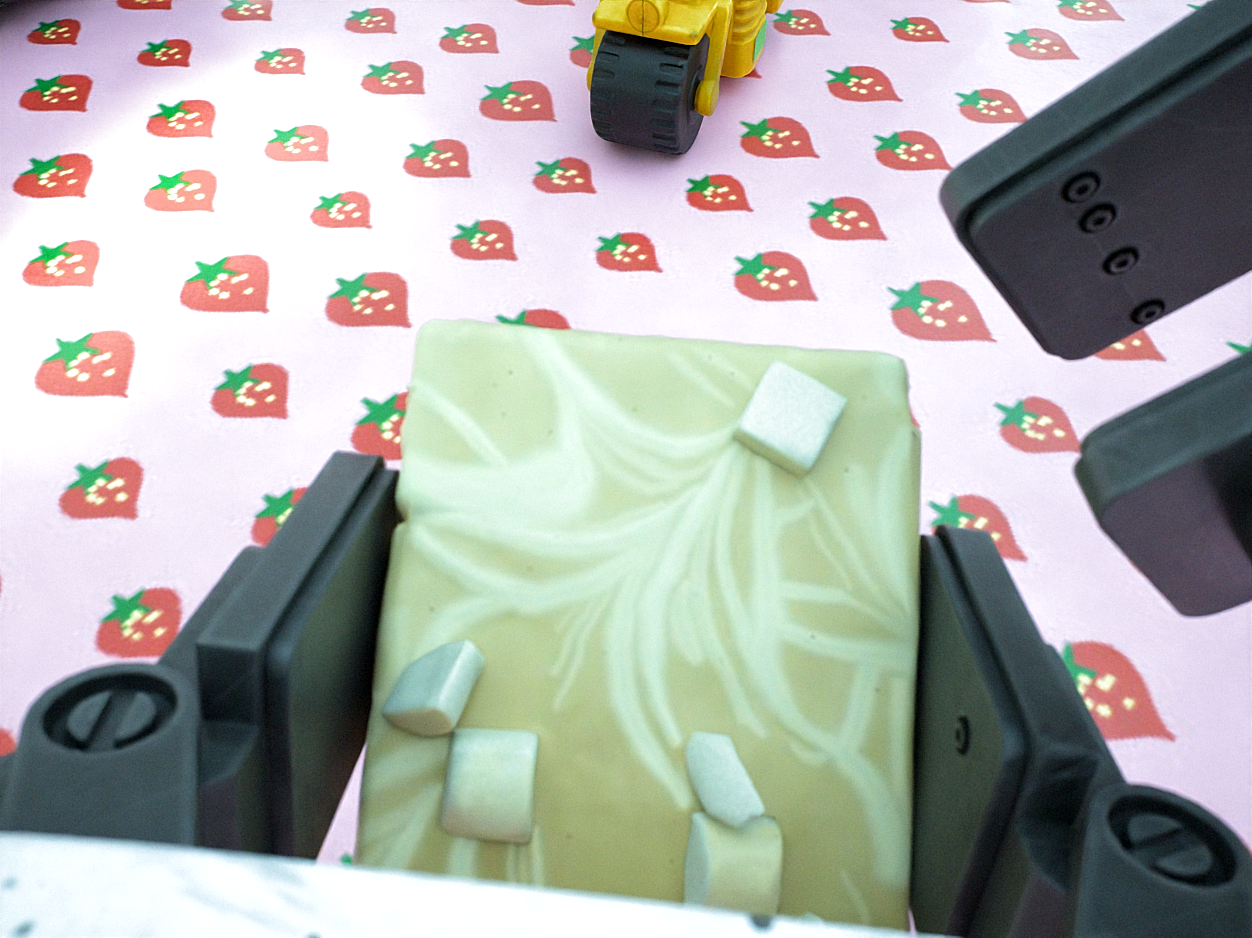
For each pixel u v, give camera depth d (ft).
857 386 0.393
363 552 0.356
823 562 0.379
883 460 0.387
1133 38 1.356
